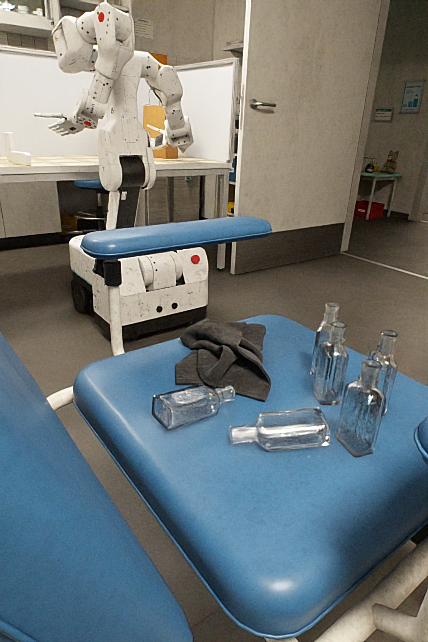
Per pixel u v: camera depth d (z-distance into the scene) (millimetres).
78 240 2089
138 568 269
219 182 3918
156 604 272
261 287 2699
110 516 305
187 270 1989
